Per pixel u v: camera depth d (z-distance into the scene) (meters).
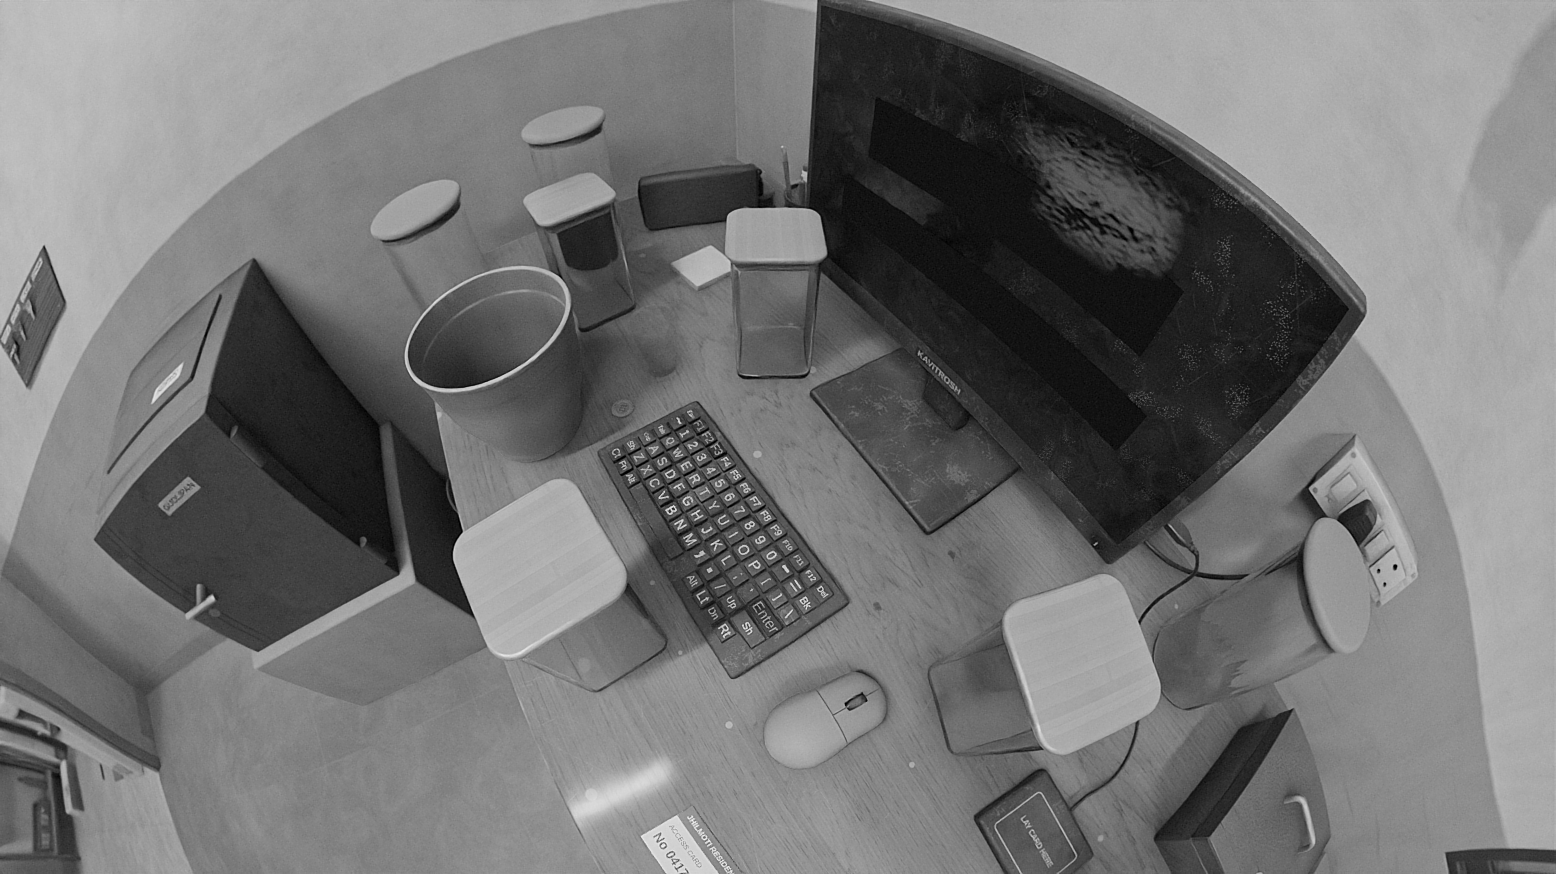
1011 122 0.288
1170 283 0.245
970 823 0.353
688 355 0.651
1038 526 0.514
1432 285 0.112
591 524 0.315
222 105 0.347
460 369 0.530
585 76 0.745
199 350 0.441
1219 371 0.237
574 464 0.558
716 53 0.832
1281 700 0.365
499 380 0.410
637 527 0.516
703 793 0.375
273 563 0.597
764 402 0.607
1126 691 0.248
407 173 0.689
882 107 0.381
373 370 0.914
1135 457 0.324
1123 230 0.258
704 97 0.898
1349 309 0.139
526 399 0.451
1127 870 0.301
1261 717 0.361
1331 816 0.237
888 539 0.509
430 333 0.475
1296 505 0.342
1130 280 0.270
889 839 0.350
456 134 0.694
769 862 0.341
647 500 0.514
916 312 0.484
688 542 0.489
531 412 0.468
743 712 0.415
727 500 0.515
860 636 0.454
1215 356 0.236
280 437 0.568
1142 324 0.276
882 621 0.461
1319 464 0.306
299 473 0.595
